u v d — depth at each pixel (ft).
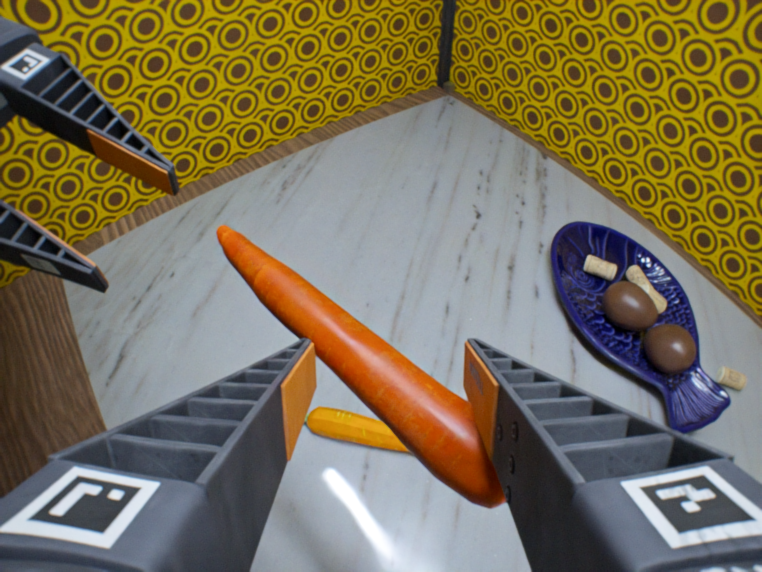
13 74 0.621
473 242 2.239
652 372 1.698
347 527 1.433
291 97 2.577
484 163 2.634
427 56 2.980
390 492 1.513
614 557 0.166
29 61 0.638
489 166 2.618
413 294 2.040
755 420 1.618
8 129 1.619
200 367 1.796
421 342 1.891
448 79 3.158
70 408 1.638
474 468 0.476
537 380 0.434
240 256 0.665
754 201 1.768
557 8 2.154
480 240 2.248
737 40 1.503
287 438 0.418
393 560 1.364
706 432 1.604
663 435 0.269
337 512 1.465
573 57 2.260
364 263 2.146
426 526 1.438
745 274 1.968
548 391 0.396
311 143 2.740
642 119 2.111
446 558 1.367
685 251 2.248
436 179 2.530
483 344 0.554
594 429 0.310
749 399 1.684
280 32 2.240
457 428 0.493
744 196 1.804
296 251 2.188
